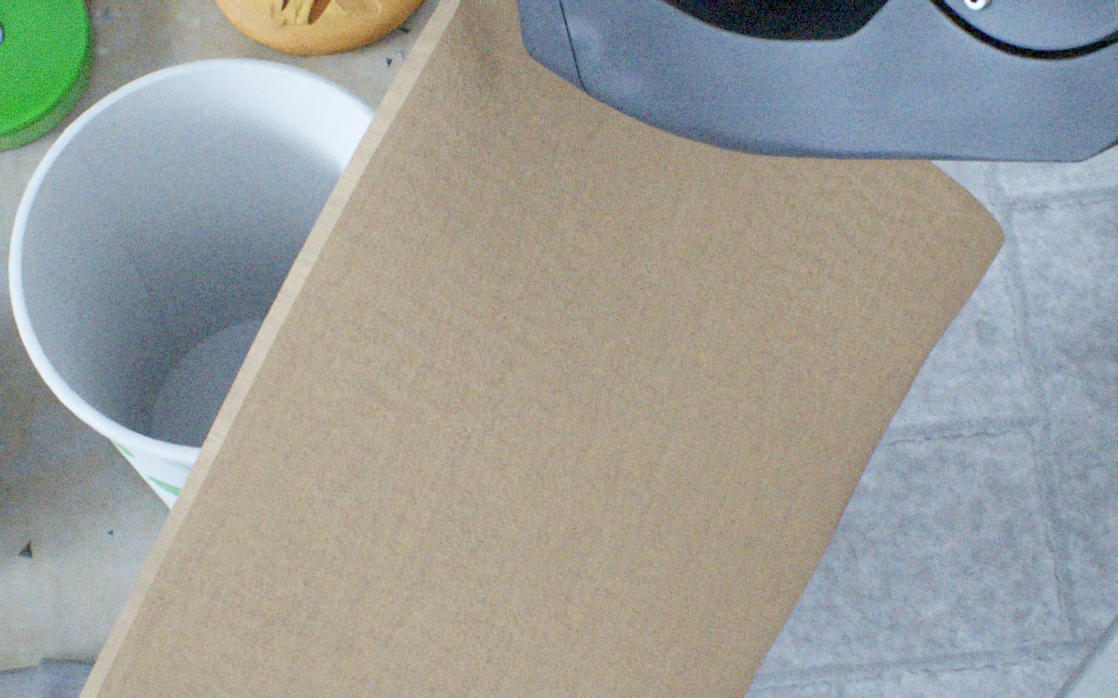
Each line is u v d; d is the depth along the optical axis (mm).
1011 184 1519
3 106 639
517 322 485
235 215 584
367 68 656
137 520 618
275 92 540
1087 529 1454
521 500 495
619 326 505
